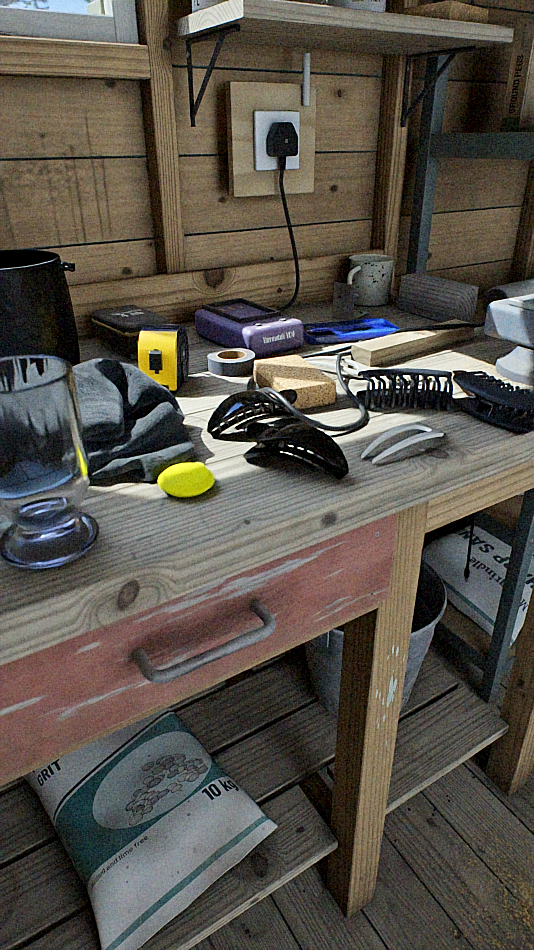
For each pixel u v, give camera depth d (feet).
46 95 2.793
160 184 3.083
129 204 3.180
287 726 3.762
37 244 3.027
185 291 3.317
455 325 2.979
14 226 2.941
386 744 2.744
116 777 3.142
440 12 2.892
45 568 1.457
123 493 1.762
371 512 1.829
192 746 3.290
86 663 1.533
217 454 1.977
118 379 2.105
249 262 3.684
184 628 1.666
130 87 2.961
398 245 4.238
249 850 3.062
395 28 2.700
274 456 1.845
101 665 1.562
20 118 2.776
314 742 3.661
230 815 3.050
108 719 1.654
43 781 3.167
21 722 1.501
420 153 3.791
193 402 2.365
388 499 1.847
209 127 3.235
